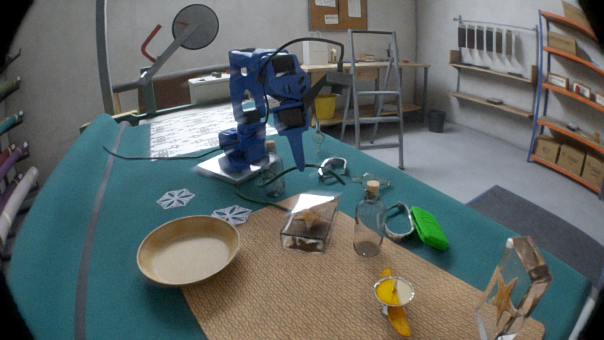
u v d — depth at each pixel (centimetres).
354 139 341.9
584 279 23.1
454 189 223.0
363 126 389.9
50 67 197.7
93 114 245.4
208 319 27.8
